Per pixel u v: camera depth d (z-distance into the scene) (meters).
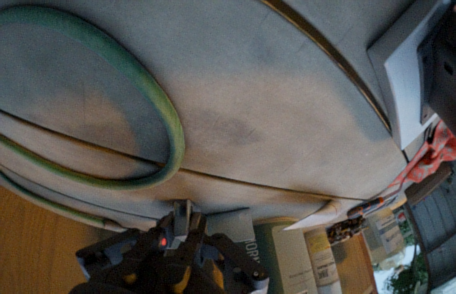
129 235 0.112
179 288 0.065
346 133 0.121
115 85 0.074
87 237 0.234
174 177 0.136
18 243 0.119
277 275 0.186
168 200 0.165
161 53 0.067
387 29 0.059
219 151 0.119
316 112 0.102
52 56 0.051
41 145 0.090
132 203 0.166
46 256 0.154
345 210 0.309
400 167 0.207
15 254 0.100
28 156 0.087
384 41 0.060
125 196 0.154
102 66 0.065
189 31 0.062
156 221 0.210
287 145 0.123
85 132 0.091
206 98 0.088
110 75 0.069
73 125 0.085
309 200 0.213
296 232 0.241
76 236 0.220
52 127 0.081
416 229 2.271
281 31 0.065
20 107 0.062
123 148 0.106
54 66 0.055
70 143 0.095
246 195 0.173
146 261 0.084
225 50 0.070
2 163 0.092
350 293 0.414
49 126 0.080
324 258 0.332
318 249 0.353
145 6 0.051
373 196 0.289
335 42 0.069
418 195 0.310
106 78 0.070
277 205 0.207
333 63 0.078
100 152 0.106
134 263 0.074
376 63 0.069
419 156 0.195
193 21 0.059
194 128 0.101
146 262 0.084
